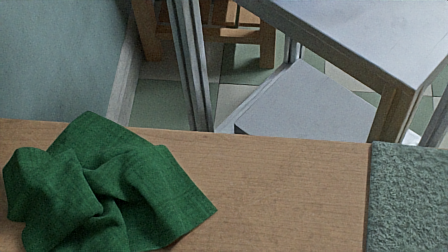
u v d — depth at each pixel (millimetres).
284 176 605
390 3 793
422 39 762
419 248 557
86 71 1360
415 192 584
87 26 1346
